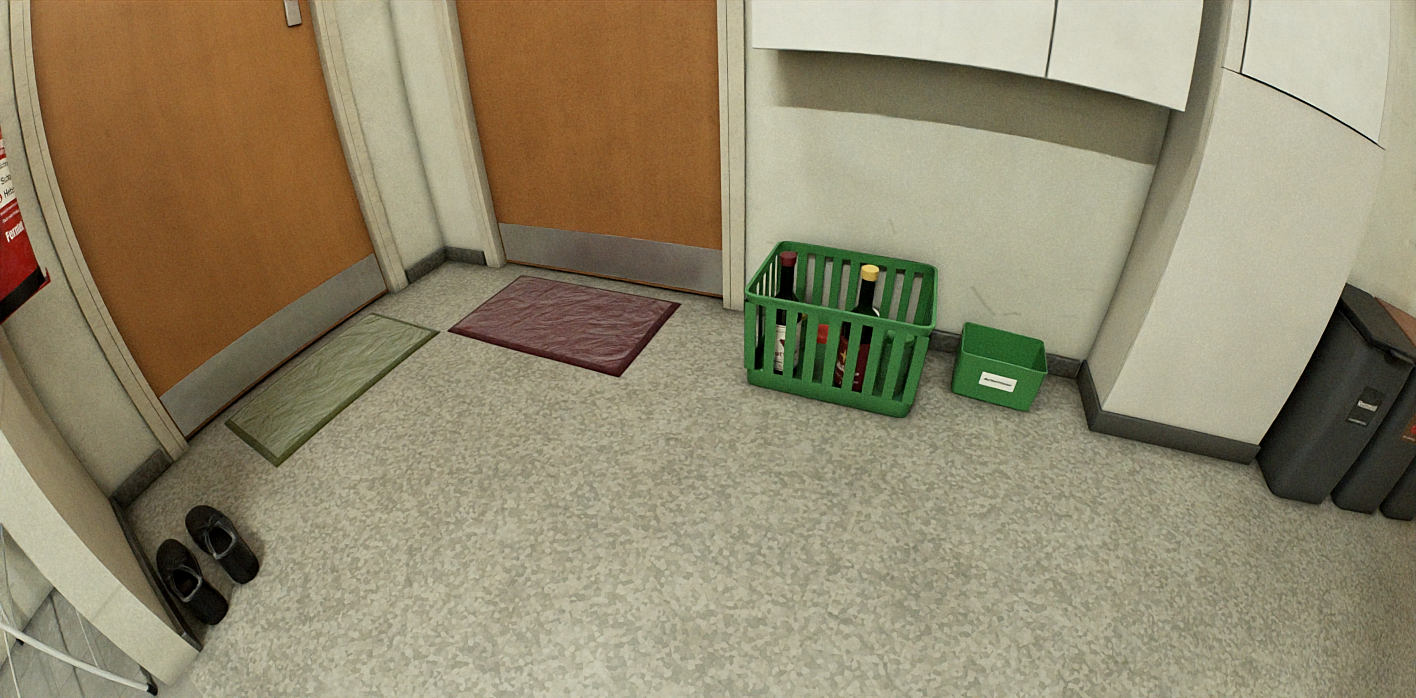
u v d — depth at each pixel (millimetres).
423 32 1322
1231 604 606
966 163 1009
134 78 691
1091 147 873
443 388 1210
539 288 1588
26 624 440
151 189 828
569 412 1132
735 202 1271
